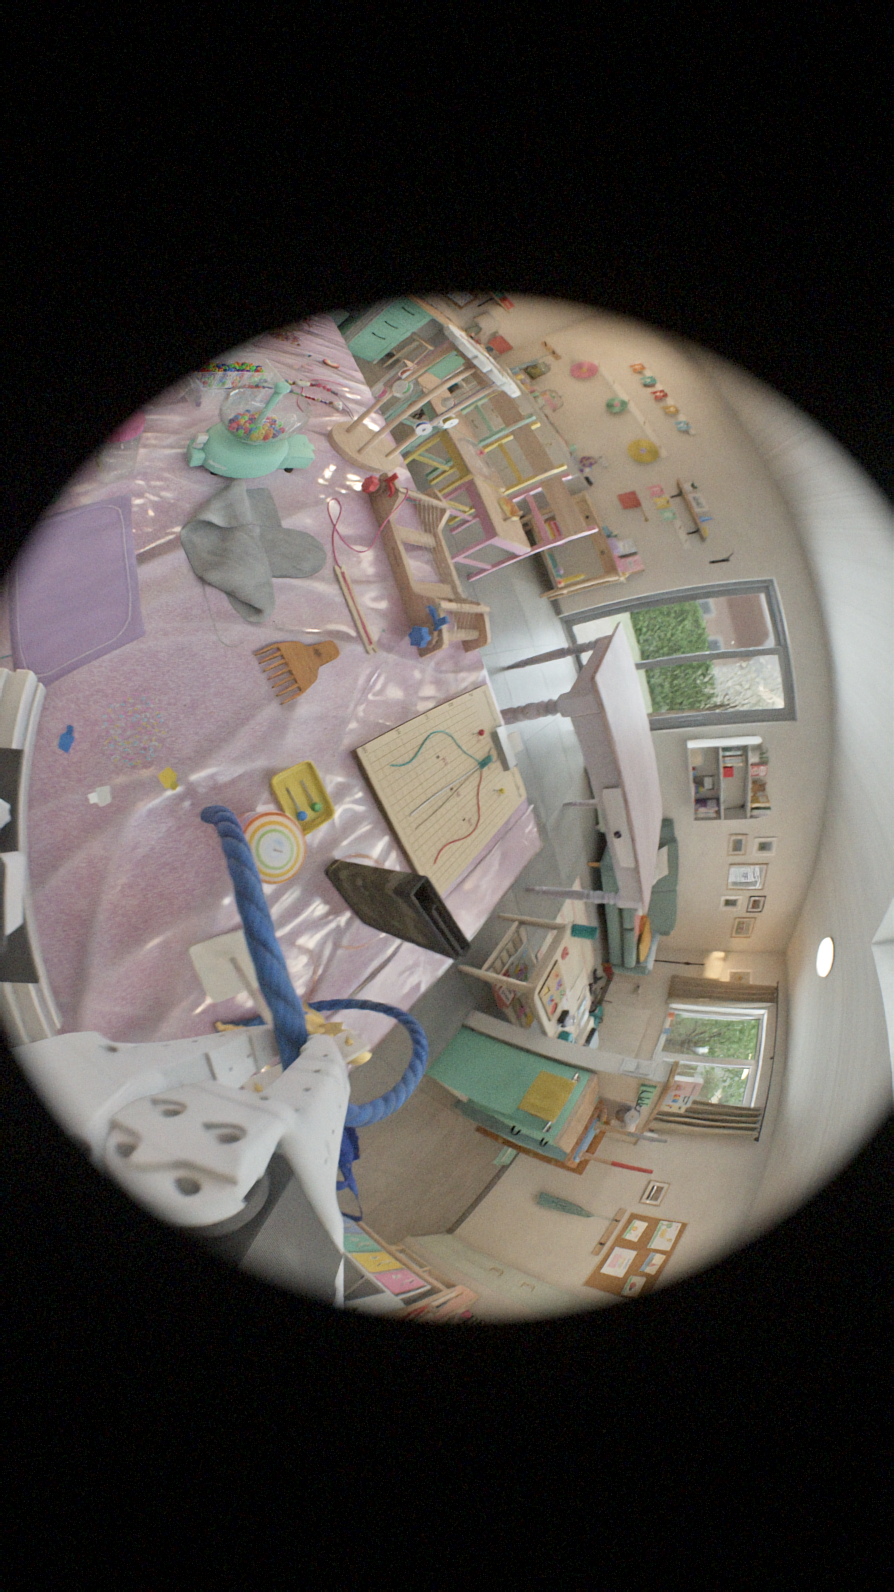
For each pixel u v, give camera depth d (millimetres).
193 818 197
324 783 294
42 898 81
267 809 249
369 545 319
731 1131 1226
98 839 130
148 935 155
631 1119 1042
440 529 383
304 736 277
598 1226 958
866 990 751
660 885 3214
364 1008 257
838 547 629
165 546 135
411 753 363
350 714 317
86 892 117
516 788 535
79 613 89
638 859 1364
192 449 94
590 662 1277
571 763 2733
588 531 1200
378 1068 1108
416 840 366
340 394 206
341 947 297
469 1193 1491
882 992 579
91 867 123
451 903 428
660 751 2850
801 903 2395
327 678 294
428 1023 1362
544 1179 1637
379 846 343
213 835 210
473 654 480
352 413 240
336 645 294
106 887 132
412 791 363
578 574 2222
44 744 87
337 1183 359
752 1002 2333
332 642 290
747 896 2846
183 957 176
